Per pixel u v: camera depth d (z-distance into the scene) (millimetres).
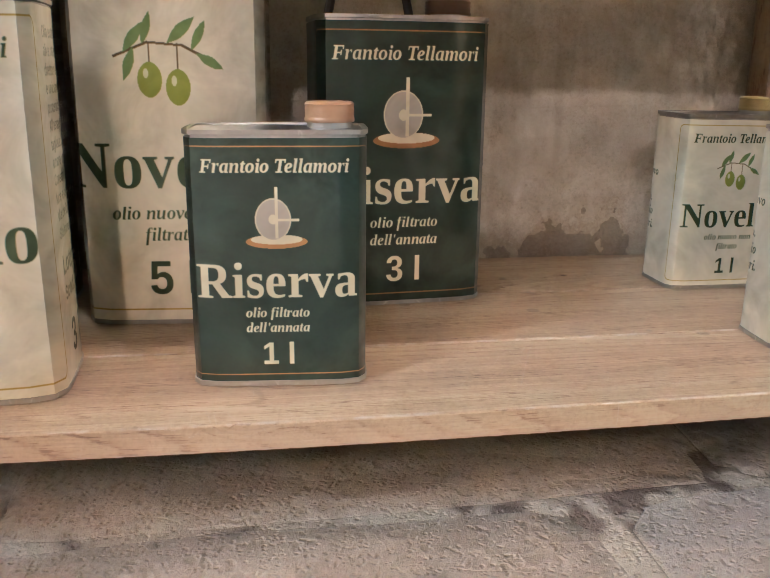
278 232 501
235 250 502
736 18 860
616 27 843
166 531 577
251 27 597
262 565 536
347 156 493
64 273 516
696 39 860
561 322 668
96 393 514
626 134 879
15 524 577
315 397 513
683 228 754
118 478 644
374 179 676
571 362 579
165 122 606
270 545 560
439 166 686
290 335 521
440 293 719
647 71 862
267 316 516
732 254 768
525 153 867
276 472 660
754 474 664
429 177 686
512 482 649
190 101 604
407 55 653
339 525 590
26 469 659
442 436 498
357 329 527
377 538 571
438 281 715
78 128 607
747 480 657
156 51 591
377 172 675
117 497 616
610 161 885
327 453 694
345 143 490
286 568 534
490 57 832
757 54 859
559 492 635
